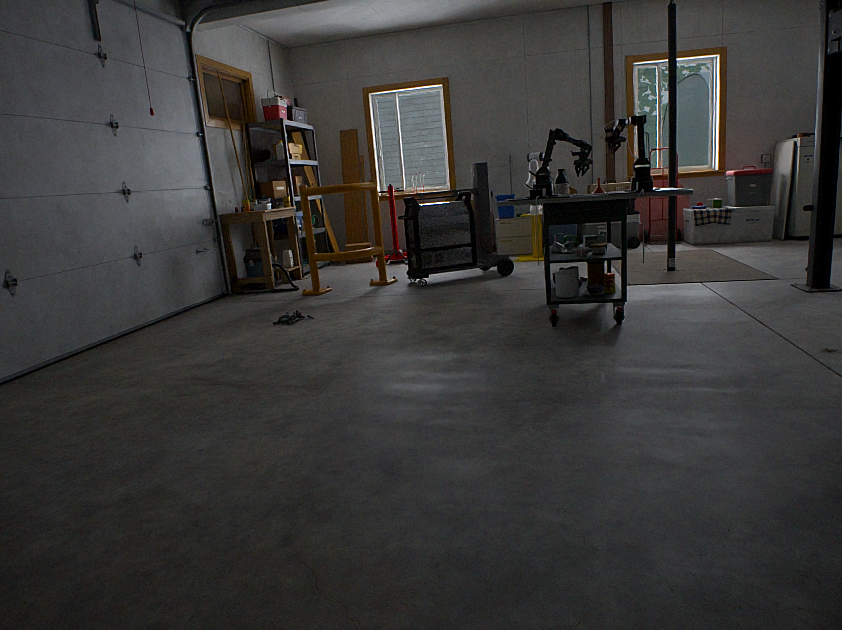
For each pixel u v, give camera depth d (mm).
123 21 4453
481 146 7515
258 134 6678
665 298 4112
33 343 3575
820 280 4047
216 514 1757
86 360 3764
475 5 6530
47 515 1816
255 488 1901
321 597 1353
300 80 7780
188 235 5281
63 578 1485
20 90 3508
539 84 7177
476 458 1983
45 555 1594
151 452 2246
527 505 1669
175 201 5096
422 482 1853
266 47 7055
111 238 4297
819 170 3795
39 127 3653
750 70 6645
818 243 3908
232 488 1912
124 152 4454
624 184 6700
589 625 1194
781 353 2747
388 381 2856
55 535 1695
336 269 7182
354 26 6972
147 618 1318
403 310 4465
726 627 1146
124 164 4452
